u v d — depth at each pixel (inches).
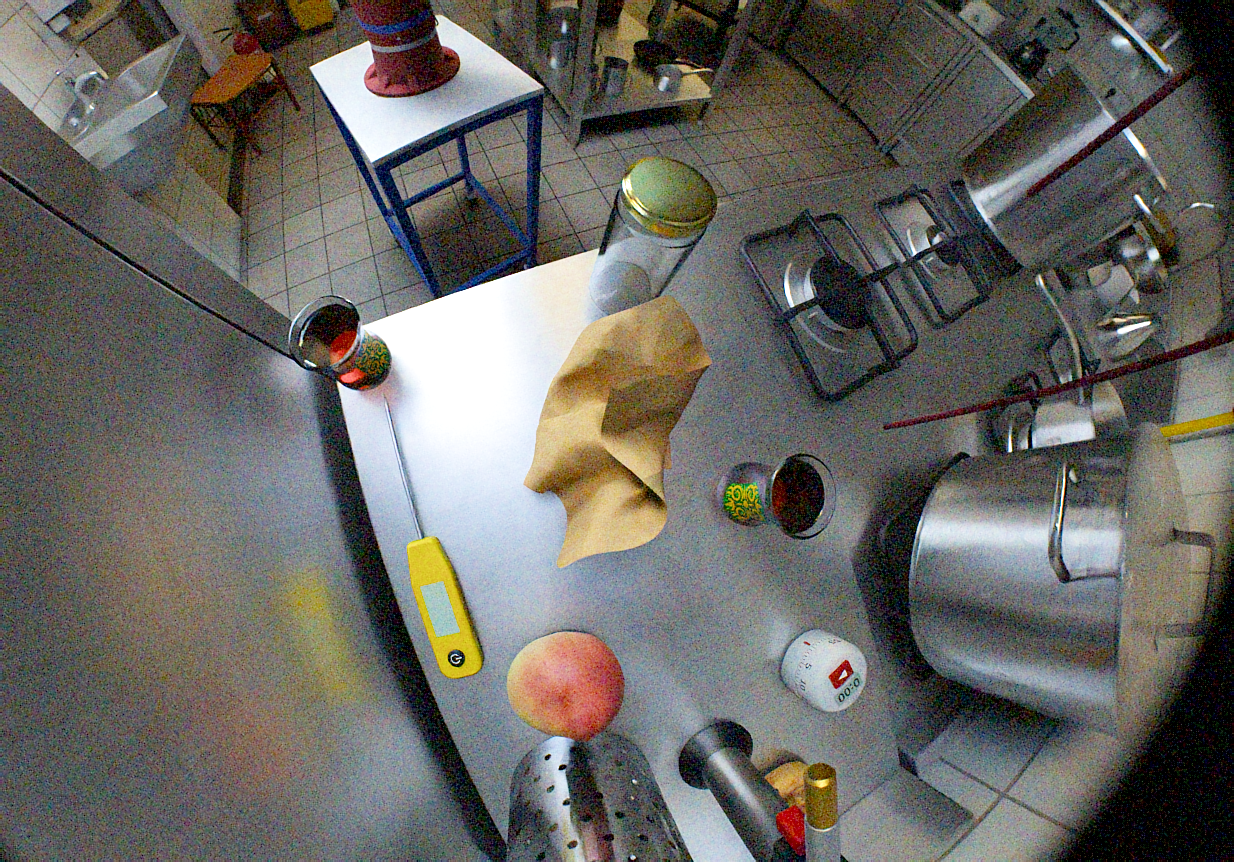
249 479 7.23
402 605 10.54
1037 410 10.82
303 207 59.59
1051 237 11.42
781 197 16.79
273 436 8.82
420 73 24.10
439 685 9.69
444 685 9.69
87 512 3.26
